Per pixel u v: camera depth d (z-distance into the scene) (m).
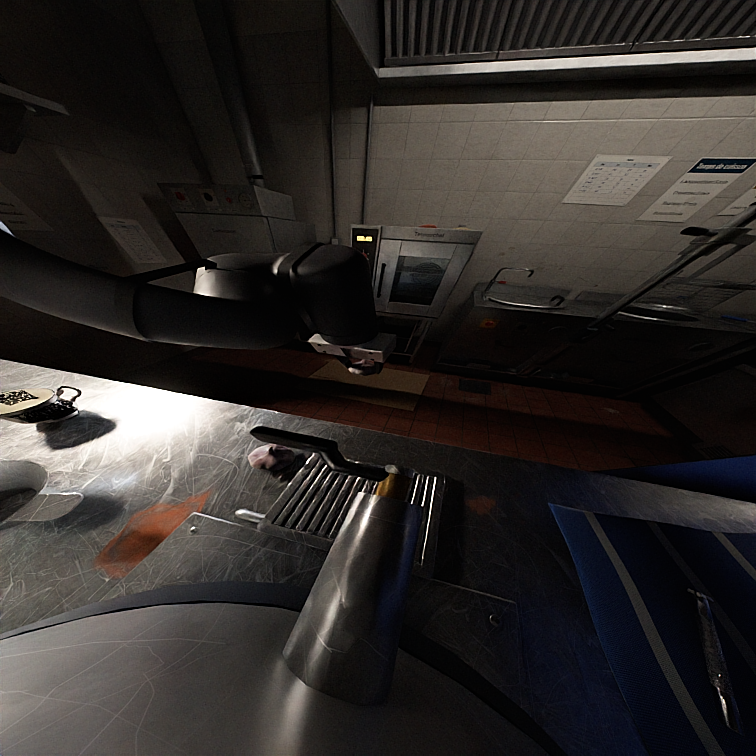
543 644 0.179
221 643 0.059
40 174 0.913
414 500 0.257
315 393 1.564
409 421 1.369
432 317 1.478
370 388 1.644
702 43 0.733
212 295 0.145
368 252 1.159
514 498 0.283
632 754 0.141
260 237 1.254
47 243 1.004
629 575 0.220
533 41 0.783
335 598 0.063
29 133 0.855
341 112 1.081
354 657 0.053
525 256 1.459
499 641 0.176
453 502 0.274
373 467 0.108
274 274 0.176
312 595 0.067
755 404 1.093
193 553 0.213
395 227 1.031
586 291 1.554
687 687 0.164
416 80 0.930
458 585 0.207
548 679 0.164
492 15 0.747
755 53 0.733
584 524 0.259
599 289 1.541
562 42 0.777
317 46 0.935
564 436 1.330
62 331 1.167
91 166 1.015
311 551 0.219
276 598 0.086
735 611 0.201
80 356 1.274
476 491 0.288
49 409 0.321
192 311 0.133
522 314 1.256
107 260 1.196
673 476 0.462
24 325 1.050
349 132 1.135
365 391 1.608
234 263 0.169
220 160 1.353
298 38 0.928
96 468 0.287
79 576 0.198
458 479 0.302
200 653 0.055
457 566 0.219
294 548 0.221
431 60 0.866
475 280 1.670
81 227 1.068
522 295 1.538
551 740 0.069
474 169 1.156
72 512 0.242
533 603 0.199
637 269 1.390
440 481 0.279
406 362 2.051
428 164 1.176
